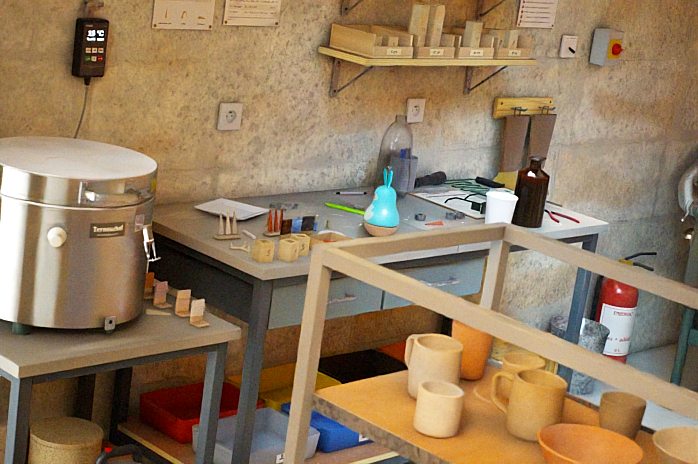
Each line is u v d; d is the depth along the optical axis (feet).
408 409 7.467
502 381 7.812
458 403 7.118
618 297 18.848
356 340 16.128
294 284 12.462
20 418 10.679
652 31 18.623
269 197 14.432
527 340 6.338
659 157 19.548
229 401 14.383
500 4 16.319
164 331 11.623
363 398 7.529
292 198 14.528
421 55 14.591
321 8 14.375
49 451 12.297
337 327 15.847
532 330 6.362
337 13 14.551
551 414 7.211
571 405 7.866
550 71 17.299
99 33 12.407
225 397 14.426
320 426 13.682
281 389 15.133
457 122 16.337
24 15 12.009
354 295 12.898
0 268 10.962
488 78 16.035
